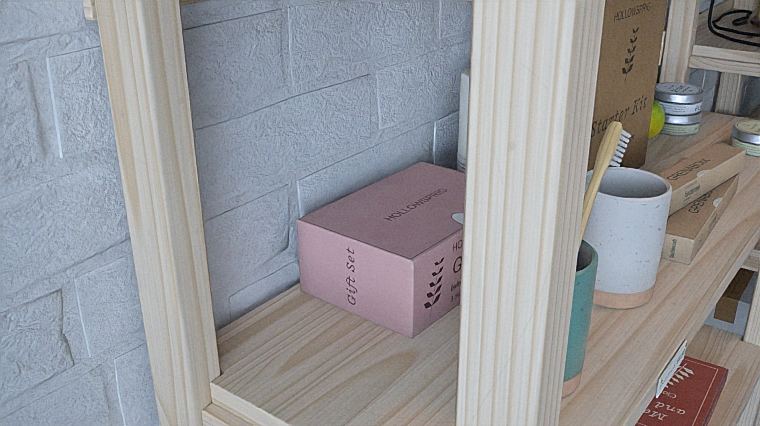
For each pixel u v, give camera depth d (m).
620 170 0.648
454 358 0.568
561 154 0.301
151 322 0.530
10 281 0.463
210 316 0.530
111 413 0.555
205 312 0.525
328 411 0.514
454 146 0.858
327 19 0.638
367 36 0.686
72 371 0.519
